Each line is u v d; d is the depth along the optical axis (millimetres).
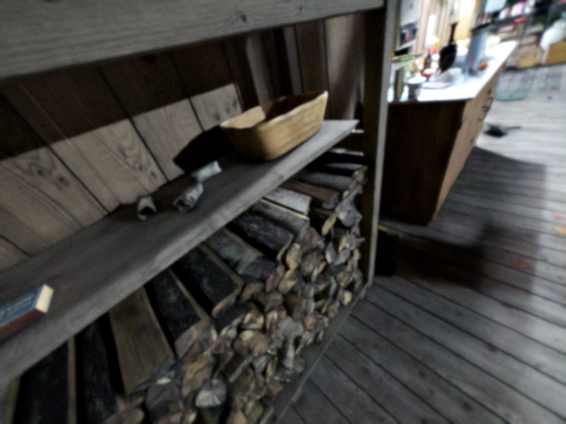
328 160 1019
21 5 177
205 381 578
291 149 689
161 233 467
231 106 792
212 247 669
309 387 1012
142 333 473
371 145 780
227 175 642
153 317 500
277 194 818
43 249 541
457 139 1226
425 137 1287
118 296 356
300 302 793
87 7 202
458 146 1349
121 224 549
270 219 722
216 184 608
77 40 203
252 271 590
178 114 675
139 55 259
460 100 1070
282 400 931
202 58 675
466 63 1361
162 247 424
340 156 955
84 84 511
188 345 468
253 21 318
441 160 1295
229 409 679
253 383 714
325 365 1067
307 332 922
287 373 916
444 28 2147
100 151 568
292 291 789
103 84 534
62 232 563
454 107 1115
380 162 829
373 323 1167
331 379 1017
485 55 1359
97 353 474
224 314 554
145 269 382
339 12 440
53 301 372
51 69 202
